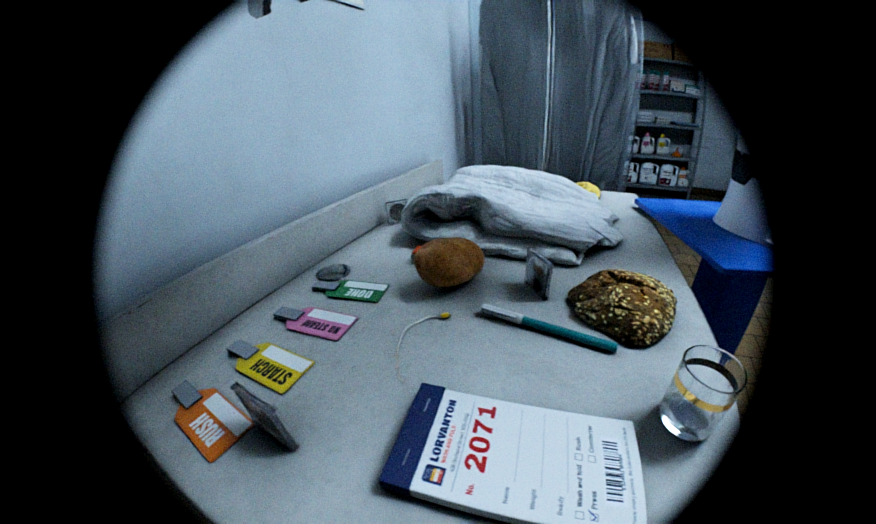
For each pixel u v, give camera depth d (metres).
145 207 0.294
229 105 0.363
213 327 0.349
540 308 0.347
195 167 0.340
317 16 0.456
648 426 0.206
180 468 0.196
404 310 0.365
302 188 0.507
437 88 0.915
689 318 0.305
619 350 0.277
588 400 0.234
